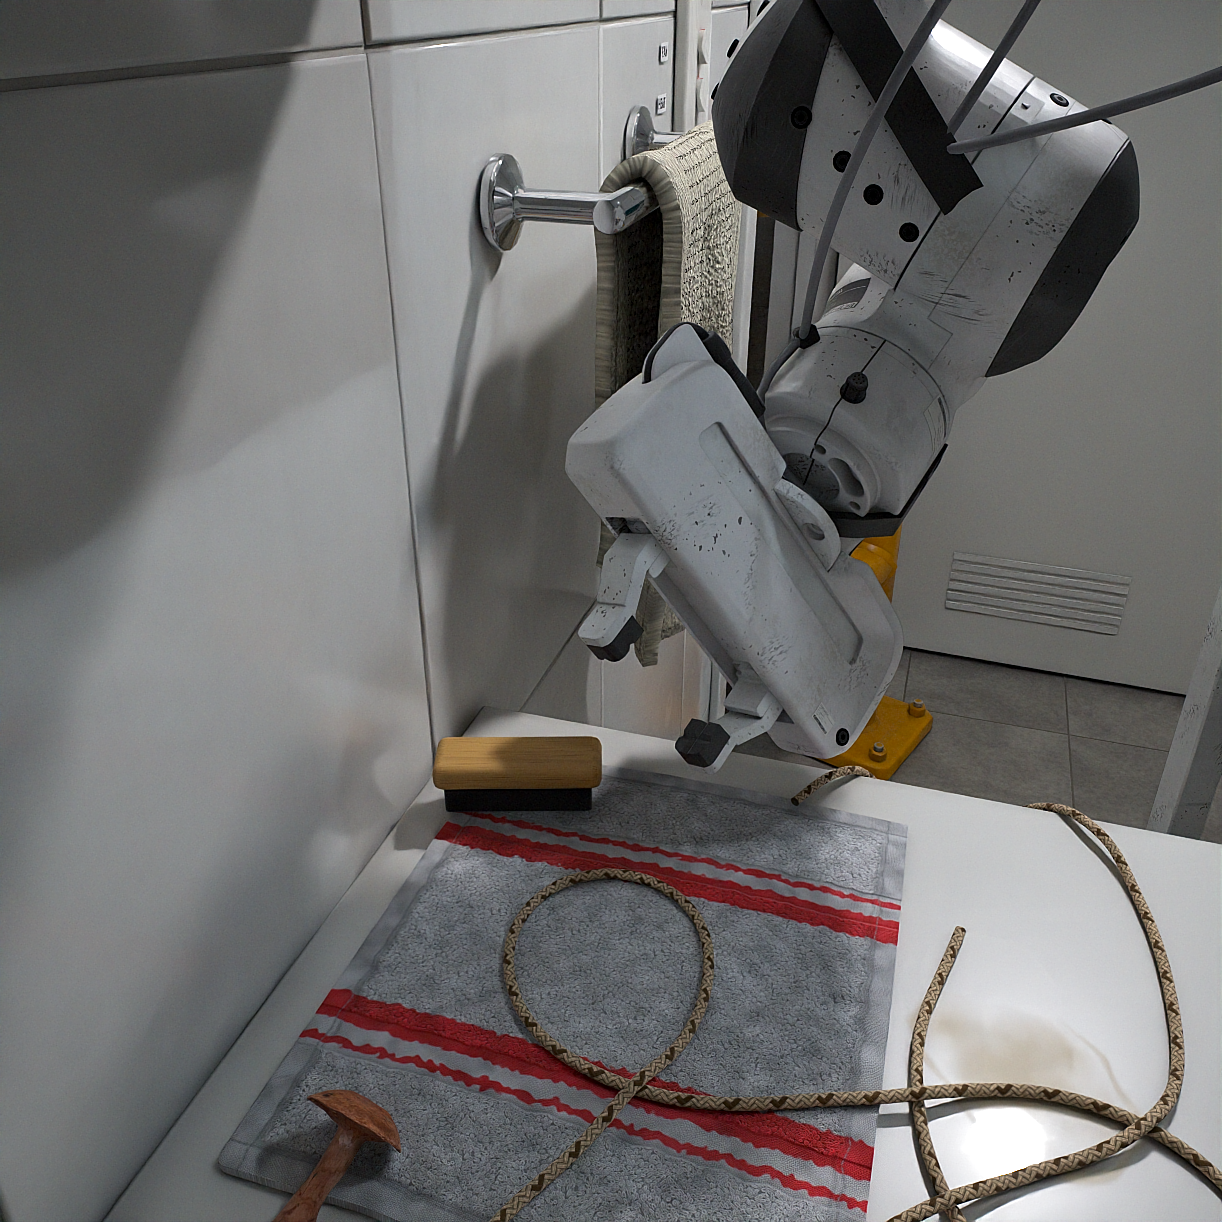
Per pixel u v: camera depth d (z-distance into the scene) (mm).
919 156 439
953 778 1984
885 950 495
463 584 625
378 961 489
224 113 374
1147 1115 420
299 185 420
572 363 747
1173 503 2039
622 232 630
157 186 349
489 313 604
